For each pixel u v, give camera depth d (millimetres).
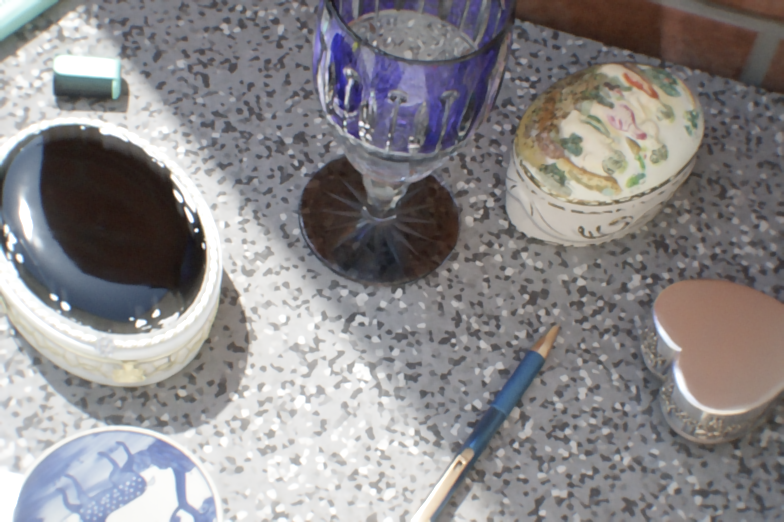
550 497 899
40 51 1005
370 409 913
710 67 1069
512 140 1008
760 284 976
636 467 912
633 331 953
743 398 894
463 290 954
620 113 943
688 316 915
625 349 946
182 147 982
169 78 1005
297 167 983
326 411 910
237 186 973
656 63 1046
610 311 957
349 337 933
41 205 891
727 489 911
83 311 868
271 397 911
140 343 869
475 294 954
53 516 812
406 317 942
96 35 1015
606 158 932
